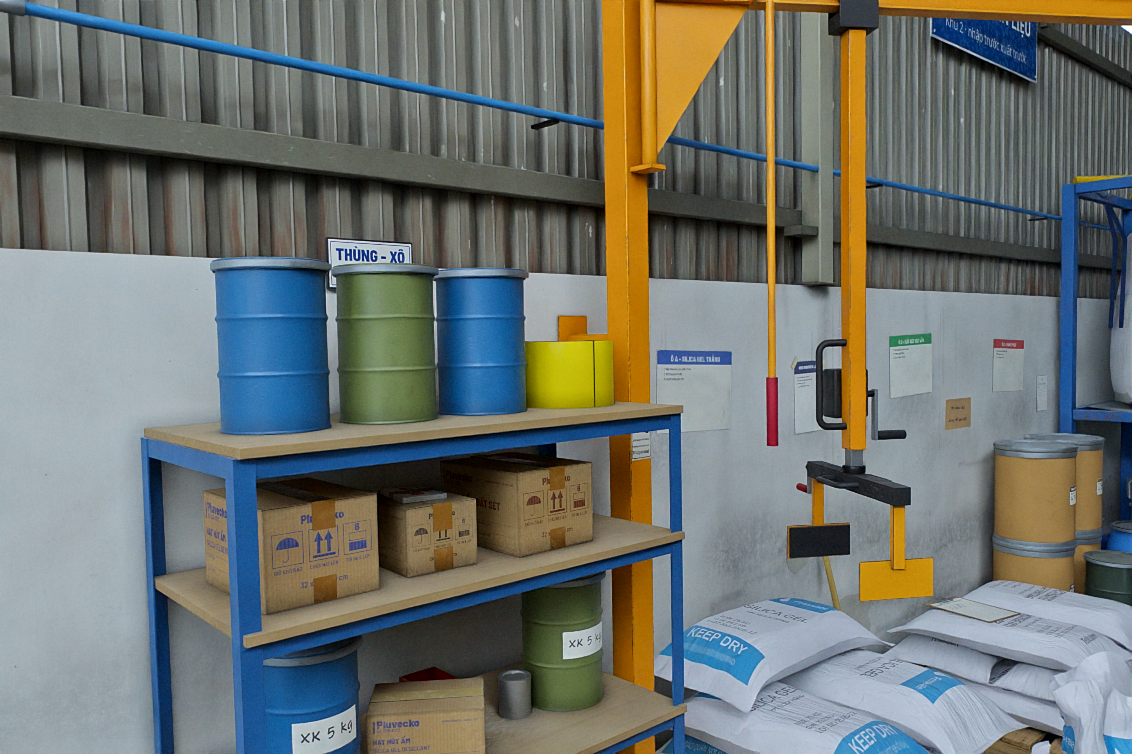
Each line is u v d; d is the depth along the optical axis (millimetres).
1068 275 5269
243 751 1535
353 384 1902
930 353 4342
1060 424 5344
